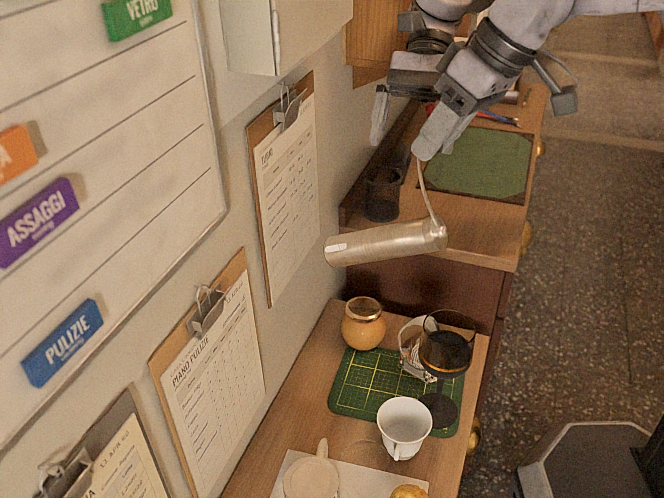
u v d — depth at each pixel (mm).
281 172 832
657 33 4646
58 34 400
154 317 613
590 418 1847
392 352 1113
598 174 3137
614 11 495
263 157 764
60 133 421
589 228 2718
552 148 3397
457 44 595
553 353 2079
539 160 3277
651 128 3603
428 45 761
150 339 615
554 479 1411
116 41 446
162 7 487
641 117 3741
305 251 1001
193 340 684
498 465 1717
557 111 576
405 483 892
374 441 956
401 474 906
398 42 954
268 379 991
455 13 771
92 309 481
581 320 2215
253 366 881
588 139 3488
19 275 411
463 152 1448
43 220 410
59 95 412
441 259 1162
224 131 674
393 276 1237
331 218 1149
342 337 1153
